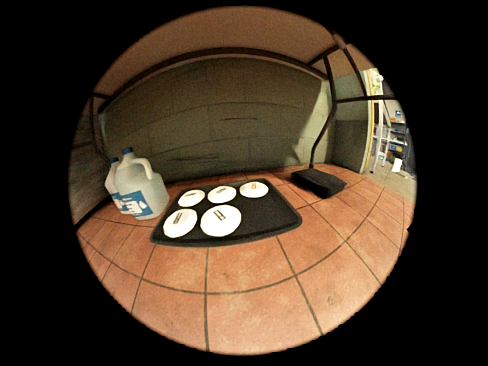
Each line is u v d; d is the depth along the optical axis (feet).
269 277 0.333
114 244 0.293
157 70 0.533
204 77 0.983
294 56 0.639
